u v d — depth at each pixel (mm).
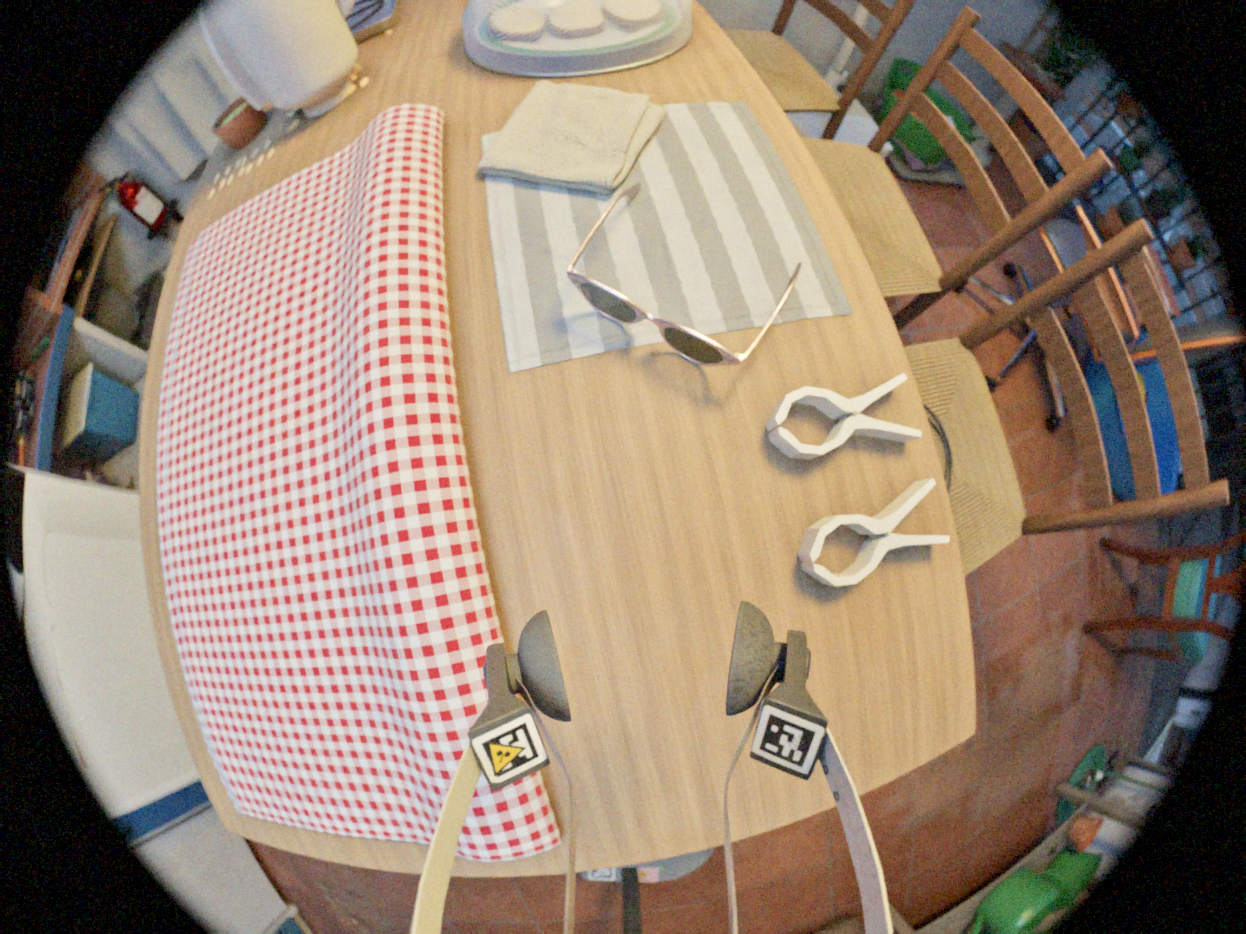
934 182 1234
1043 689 964
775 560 297
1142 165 621
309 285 314
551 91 349
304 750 254
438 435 274
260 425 294
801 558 294
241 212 330
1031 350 1150
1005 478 614
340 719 261
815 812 266
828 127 817
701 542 298
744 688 120
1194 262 553
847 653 287
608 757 273
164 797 523
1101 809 576
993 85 1051
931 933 616
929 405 629
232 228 328
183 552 274
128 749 309
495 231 333
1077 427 468
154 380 309
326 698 263
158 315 322
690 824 264
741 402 315
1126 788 721
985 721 953
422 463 263
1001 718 953
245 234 327
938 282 669
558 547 296
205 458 289
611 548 297
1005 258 1211
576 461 305
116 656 364
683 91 369
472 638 254
